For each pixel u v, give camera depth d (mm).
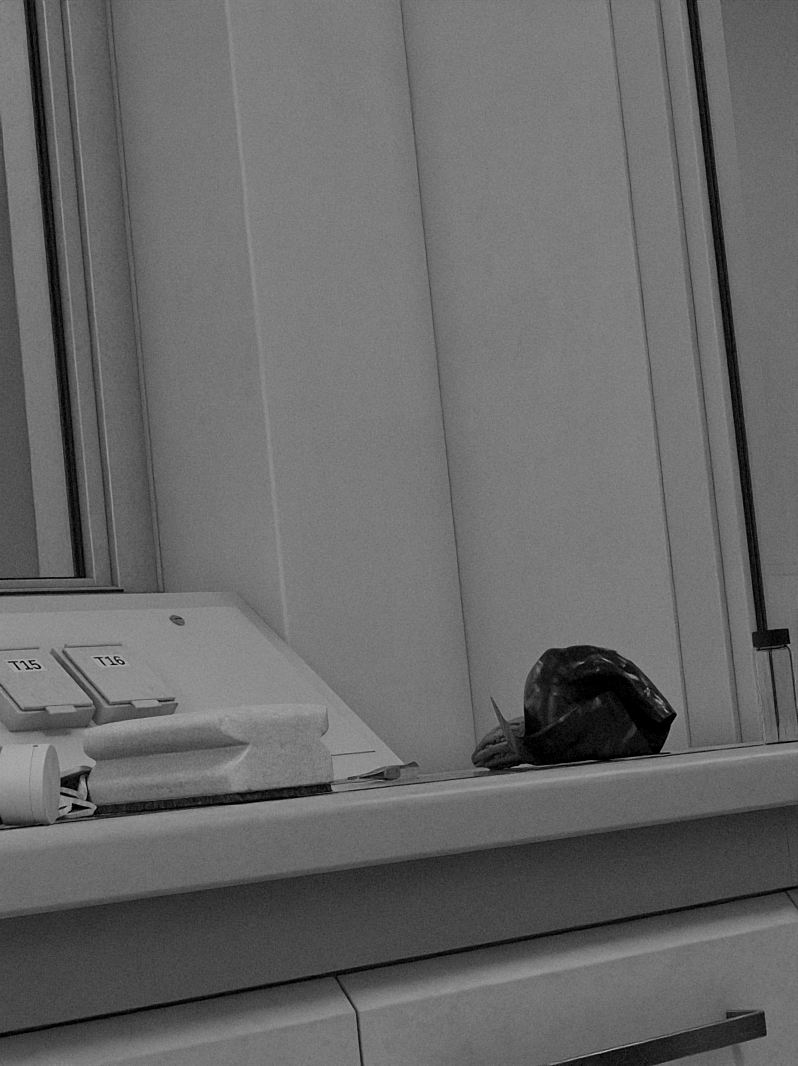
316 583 2397
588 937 1606
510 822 1494
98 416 2457
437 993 1482
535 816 1512
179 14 2455
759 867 1747
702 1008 1665
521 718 1930
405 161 2572
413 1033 1462
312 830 1373
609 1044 1590
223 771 1428
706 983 1672
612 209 2426
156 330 2476
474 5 2538
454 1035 1487
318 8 2506
